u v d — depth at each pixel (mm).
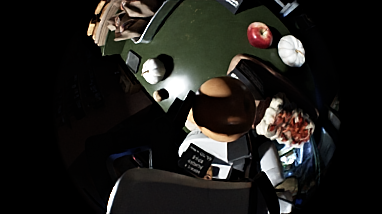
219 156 255
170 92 359
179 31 233
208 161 247
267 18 111
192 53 261
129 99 1350
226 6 138
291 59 114
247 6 114
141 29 194
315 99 125
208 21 191
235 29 180
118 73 1224
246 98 63
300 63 101
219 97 57
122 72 1255
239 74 154
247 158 68
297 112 115
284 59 139
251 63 186
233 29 182
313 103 130
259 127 177
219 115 56
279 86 176
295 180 142
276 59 172
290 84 157
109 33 168
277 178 137
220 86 59
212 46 231
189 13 188
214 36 213
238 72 151
